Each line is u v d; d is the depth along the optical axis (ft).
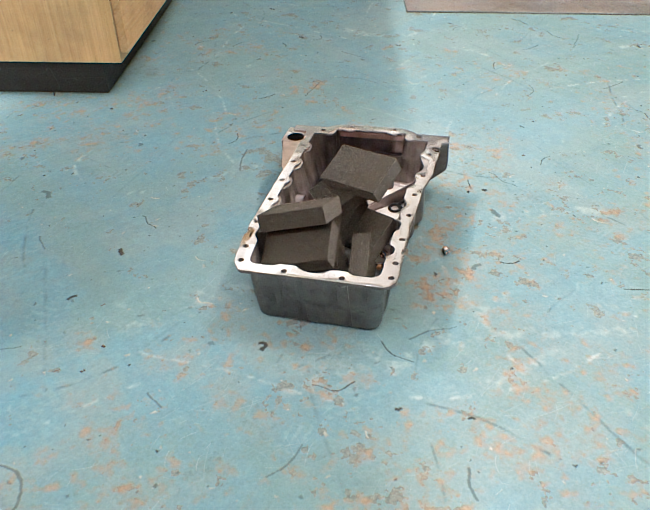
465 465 2.431
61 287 3.207
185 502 2.303
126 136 4.442
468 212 3.749
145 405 2.639
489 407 2.645
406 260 3.396
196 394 2.686
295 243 2.992
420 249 3.471
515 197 3.878
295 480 2.376
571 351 2.893
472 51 5.727
